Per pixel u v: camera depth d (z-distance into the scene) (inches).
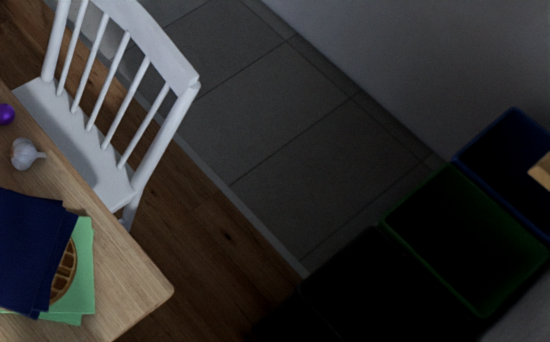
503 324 52.32
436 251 67.40
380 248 57.96
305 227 74.70
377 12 76.26
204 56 87.06
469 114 72.84
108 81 53.96
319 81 85.24
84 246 42.35
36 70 85.51
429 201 64.89
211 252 73.01
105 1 49.27
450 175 61.16
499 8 63.57
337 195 76.82
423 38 72.78
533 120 63.33
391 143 80.57
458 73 71.31
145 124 52.04
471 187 59.83
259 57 87.11
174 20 90.18
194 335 68.30
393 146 80.35
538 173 33.55
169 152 79.50
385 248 57.41
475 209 60.66
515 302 55.09
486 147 68.95
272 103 83.36
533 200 67.32
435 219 65.38
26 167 44.66
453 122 75.24
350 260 62.38
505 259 60.56
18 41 87.93
